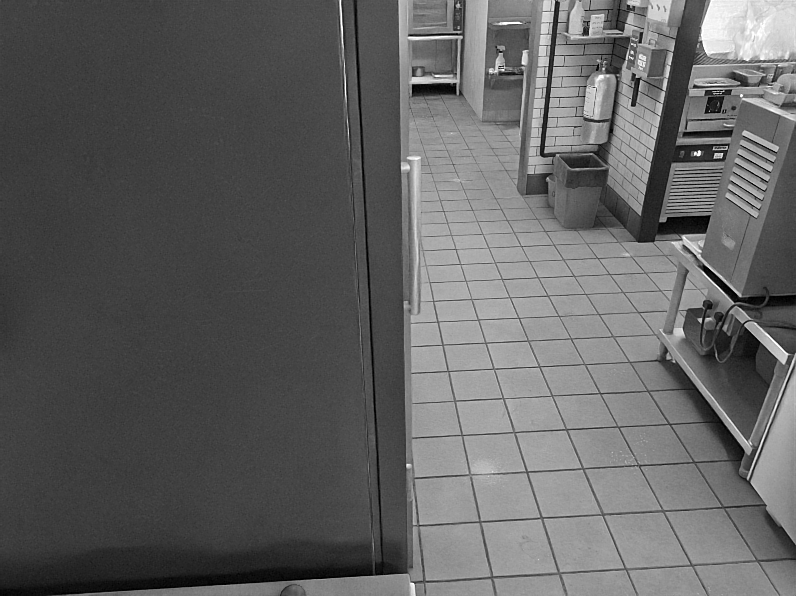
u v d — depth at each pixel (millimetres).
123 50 497
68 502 756
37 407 678
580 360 2696
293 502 778
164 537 798
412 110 6675
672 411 2397
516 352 2759
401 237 598
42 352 641
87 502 758
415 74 7322
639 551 1858
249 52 503
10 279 596
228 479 751
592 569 1808
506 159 5143
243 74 511
